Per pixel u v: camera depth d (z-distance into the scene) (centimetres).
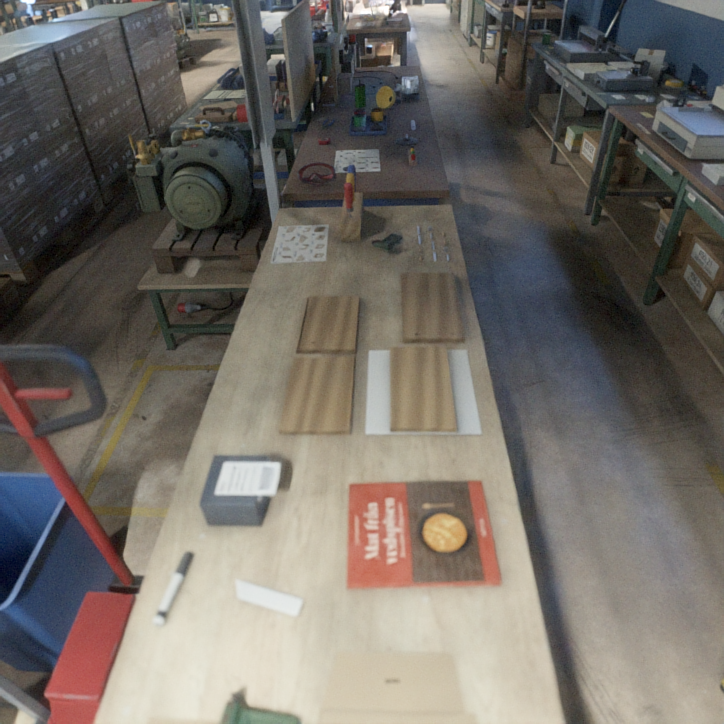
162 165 242.2
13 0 617.8
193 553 98.0
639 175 375.8
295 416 122.2
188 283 253.4
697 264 263.5
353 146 264.2
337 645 84.5
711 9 338.2
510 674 80.0
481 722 75.2
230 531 101.4
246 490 99.5
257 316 156.4
